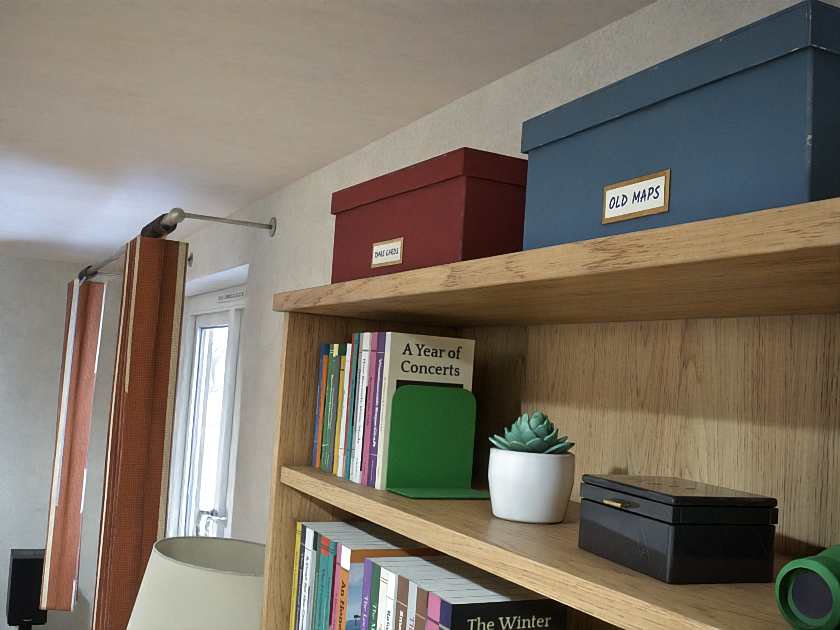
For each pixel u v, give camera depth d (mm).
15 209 2905
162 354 2241
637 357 963
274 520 1193
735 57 536
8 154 2087
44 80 1497
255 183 2238
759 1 890
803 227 448
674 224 581
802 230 448
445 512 878
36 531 4371
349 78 1390
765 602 570
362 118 1604
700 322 884
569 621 1022
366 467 1053
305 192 2107
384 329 1274
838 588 476
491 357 1232
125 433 2193
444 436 1052
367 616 977
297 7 1128
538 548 715
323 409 1202
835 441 731
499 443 884
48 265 4443
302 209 2114
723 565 621
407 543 1104
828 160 491
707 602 561
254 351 2356
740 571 626
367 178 1772
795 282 573
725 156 543
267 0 1112
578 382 1052
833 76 495
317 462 1198
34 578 4071
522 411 1151
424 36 1197
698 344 883
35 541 4367
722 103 550
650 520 634
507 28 1149
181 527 3744
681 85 580
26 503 4356
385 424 1023
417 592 877
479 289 756
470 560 743
